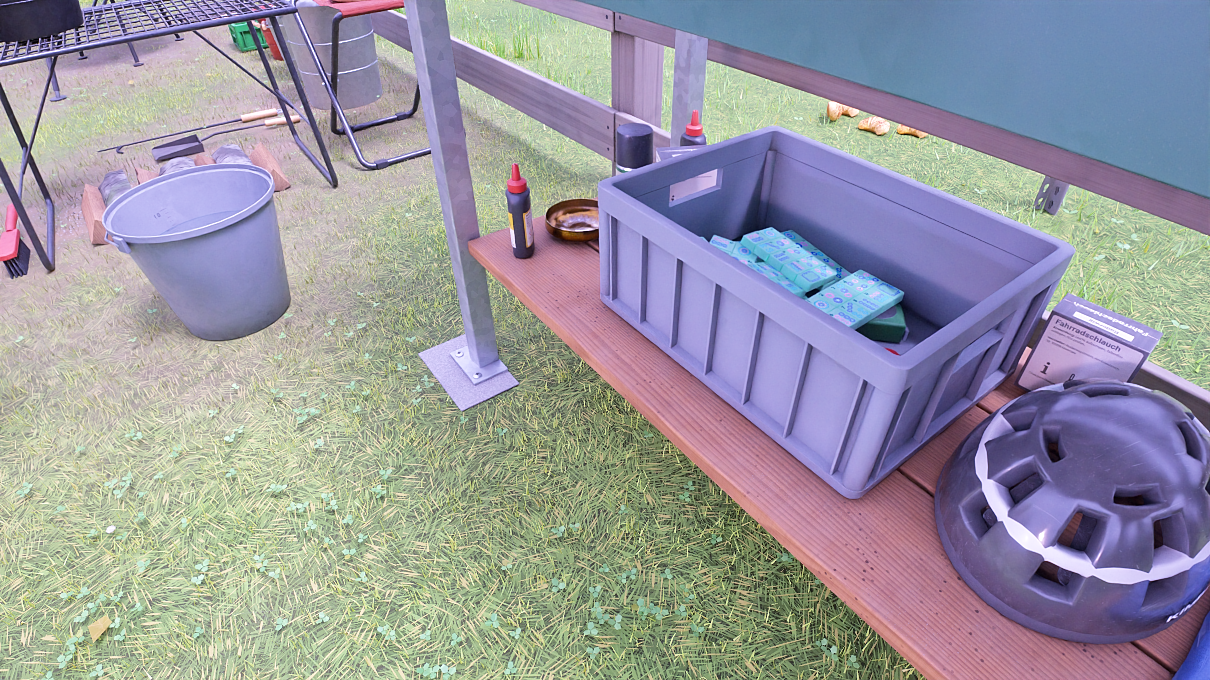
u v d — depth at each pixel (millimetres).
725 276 594
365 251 1439
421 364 1132
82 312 1274
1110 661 458
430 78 801
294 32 2025
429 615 768
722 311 634
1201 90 202
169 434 1006
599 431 1001
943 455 619
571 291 849
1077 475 454
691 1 374
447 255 1419
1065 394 512
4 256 1345
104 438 1000
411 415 1031
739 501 600
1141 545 428
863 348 490
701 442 639
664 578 803
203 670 715
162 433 1008
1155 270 1289
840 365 530
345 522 849
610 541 847
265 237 1137
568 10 1489
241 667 718
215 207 1251
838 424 559
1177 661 455
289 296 1275
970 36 256
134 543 848
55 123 2188
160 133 2065
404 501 902
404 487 921
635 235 711
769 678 704
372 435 1001
